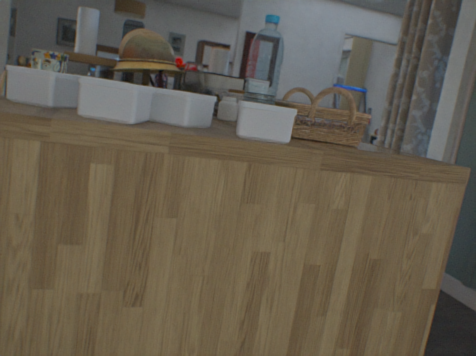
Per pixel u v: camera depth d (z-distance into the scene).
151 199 0.789
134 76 2.127
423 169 0.954
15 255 0.740
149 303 0.831
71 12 7.942
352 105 1.052
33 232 0.741
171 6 8.426
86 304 0.795
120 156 0.757
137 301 0.823
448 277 2.649
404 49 3.134
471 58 2.621
